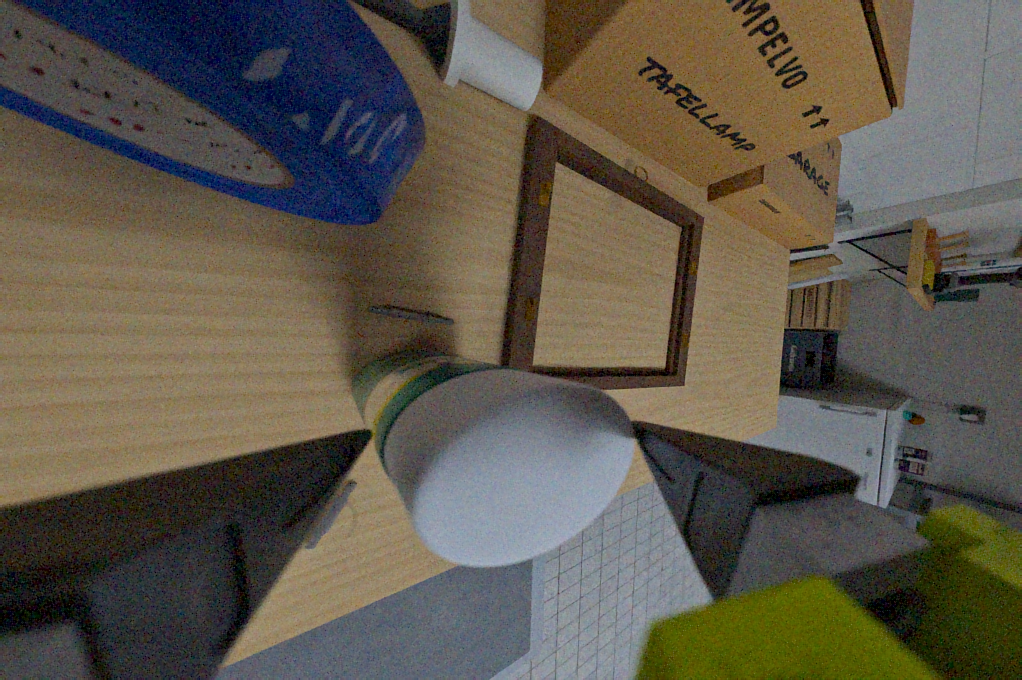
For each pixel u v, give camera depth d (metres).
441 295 0.222
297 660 0.722
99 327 0.135
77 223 0.129
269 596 0.176
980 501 1.519
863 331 1.847
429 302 0.217
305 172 0.116
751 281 0.541
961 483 1.570
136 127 0.120
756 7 0.189
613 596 1.435
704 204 0.428
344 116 0.099
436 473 0.063
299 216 0.172
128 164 0.136
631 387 0.338
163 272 0.144
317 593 0.190
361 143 0.107
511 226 0.251
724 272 0.478
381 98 0.108
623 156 0.324
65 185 0.127
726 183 0.410
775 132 0.301
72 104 0.110
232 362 0.160
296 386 0.176
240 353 0.162
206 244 0.152
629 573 1.498
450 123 0.217
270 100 0.083
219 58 0.074
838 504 0.056
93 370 0.134
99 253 0.133
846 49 0.215
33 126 0.122
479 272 0.238
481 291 0.240
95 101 0.113
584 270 0.303
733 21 0.198
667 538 1.688
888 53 0.218
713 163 0.357
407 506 0.065
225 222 0.155
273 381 0.170
